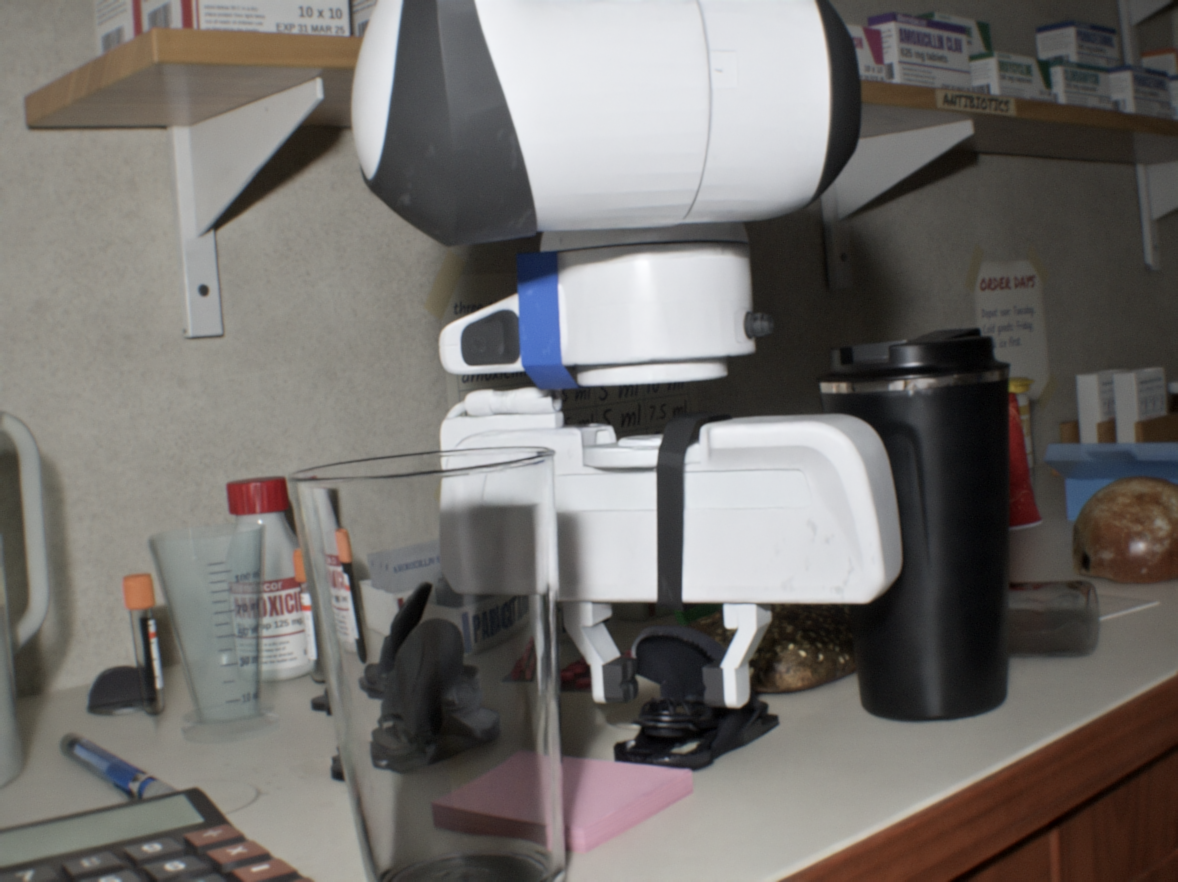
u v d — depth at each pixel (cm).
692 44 50.3
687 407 131.4
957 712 67.0
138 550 96.2
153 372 97.0
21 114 90.4
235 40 78.9
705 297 60.5
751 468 61.1
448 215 50.6
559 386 63.4
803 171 53.0
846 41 53.1
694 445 61.9
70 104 83.9
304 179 105.1
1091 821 67.5
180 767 70.4
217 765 70.4
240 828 60.3
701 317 60.4
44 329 91.7
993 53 135.2
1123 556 93.5
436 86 48.0
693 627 79.4
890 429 65.8
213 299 98.6
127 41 77.7
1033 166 172.3
